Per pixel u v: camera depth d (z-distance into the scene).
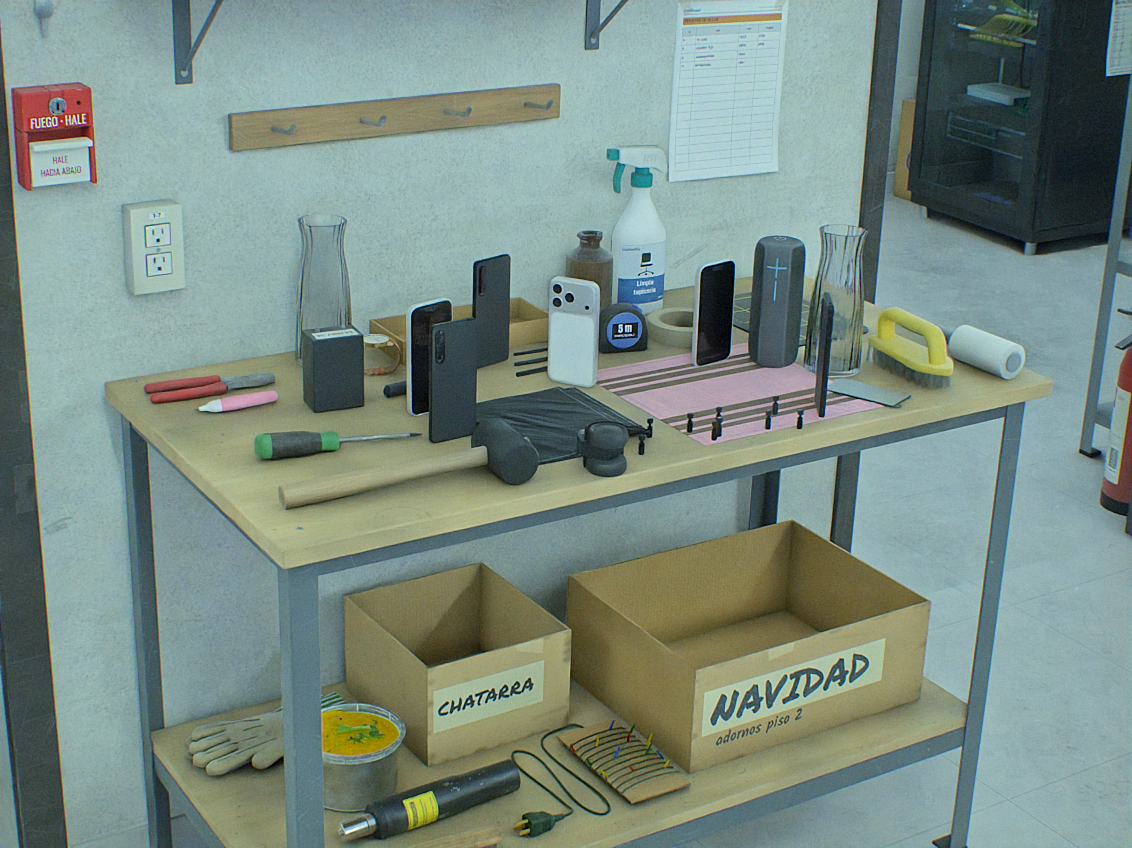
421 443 2.309
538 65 2.704
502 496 2.164
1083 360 5.132
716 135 2.920
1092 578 3.833
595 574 2.856
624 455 2.292
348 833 2.414
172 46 2.399
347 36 2.527
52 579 2.558
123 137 2.404
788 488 3.263
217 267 2.537
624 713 2.755
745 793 2.591
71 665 2.618
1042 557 3.922
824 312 2.405
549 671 2.691
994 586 2.727
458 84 2.644
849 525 3.360
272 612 2.771
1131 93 4.154
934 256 6.065
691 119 2.884
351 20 2.522
